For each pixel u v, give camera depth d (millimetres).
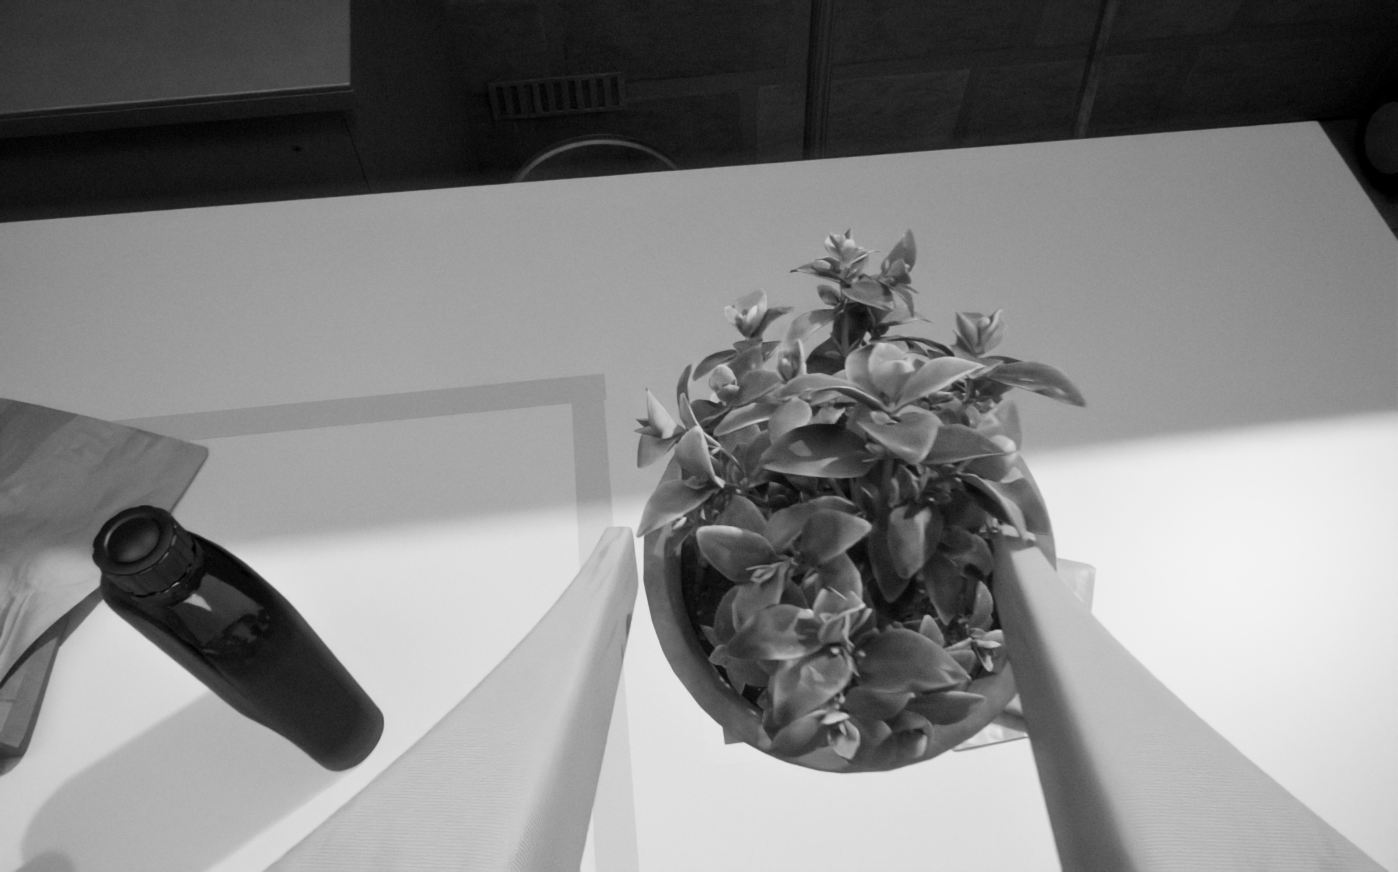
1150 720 95
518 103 1679
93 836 529
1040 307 728
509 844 86
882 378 114
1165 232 769
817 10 1229
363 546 622
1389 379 693
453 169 1414
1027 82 1782
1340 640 589
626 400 682
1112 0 1410
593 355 703
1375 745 556
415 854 85
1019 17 1667
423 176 1163
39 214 907
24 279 741
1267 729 561
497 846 85
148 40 811
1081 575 591
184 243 761
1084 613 113
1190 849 81
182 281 740
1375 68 1866
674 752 553
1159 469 653
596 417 674
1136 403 682
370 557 618
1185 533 628
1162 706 97
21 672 551
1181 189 795
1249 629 593
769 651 115
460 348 707
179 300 730
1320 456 659
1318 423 673
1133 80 1811
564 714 102
